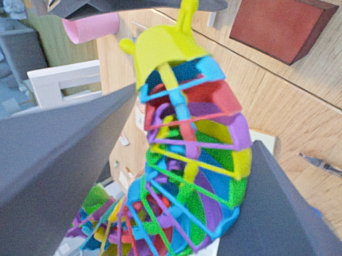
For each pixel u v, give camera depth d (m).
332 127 0.241
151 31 0.055
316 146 0.264
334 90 0.224
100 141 0.055
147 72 0.058
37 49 3.553
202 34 0.320
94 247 0.087
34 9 1.841
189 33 0.062
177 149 0.068
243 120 0.060
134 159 0.754
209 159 0.084
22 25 3.630
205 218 0.082
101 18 0.425
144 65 0.057
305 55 0.223
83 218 0.080
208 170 0.088
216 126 0.079
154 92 0.065
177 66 0.073
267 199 0.061
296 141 0.280
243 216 0.068
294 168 0.300
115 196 2.751
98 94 0.870
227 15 0.274
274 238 0.053
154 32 0.055
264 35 0.205
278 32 0.195
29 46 3.450
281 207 0.055
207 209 0.086
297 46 0.188
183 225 0.087
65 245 2.352
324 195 0.284
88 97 0.850
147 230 0.072
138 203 0.072
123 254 0.085
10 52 3.317
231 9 0.267
